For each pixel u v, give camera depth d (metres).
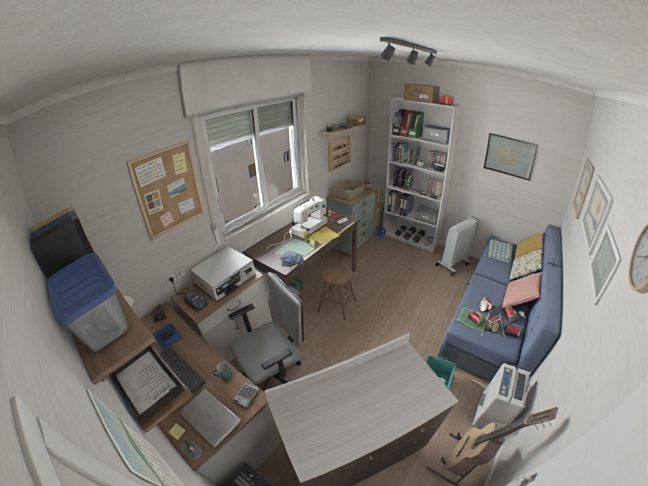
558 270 2.240
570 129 2.393
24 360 0.293
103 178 1.534
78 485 0.216
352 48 1.948
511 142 2.893
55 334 0.590
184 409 1.420
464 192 3.568
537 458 1.043
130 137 1.598
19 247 0.603
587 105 2.145
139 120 1.605
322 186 3.544
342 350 2.698
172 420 1.371
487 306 2.426
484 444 1.355
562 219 2.874
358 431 1.263
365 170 4.270
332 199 3.621
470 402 2.133
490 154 3.120
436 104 2.981
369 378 1.523
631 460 0.301
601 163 1.716
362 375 1.542
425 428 1.398
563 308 1.858
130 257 1.864
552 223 2.978
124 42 0.565
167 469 0.702
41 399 0.274
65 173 1.305
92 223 1.554
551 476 0.667
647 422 0.331
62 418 0.307
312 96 2.869
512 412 1.631
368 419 1.316
